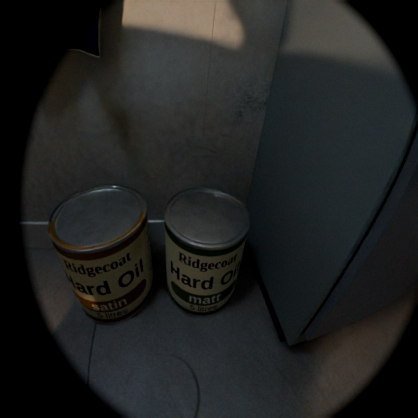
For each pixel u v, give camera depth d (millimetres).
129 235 370
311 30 339
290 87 420
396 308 601
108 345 403
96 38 313
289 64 419
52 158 446
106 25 348
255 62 471
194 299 464
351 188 276
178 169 564
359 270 281
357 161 264
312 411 359
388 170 218
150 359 403
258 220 593
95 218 388
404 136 195
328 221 322
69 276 359
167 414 327
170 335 454
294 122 411
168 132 504
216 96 491
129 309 450
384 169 224
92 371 349
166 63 423
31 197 472
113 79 408
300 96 387
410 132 188
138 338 432
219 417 340
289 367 436
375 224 253
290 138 427
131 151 502
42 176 458
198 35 411
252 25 426
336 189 305
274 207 499
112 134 467
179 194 513
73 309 441
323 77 321
